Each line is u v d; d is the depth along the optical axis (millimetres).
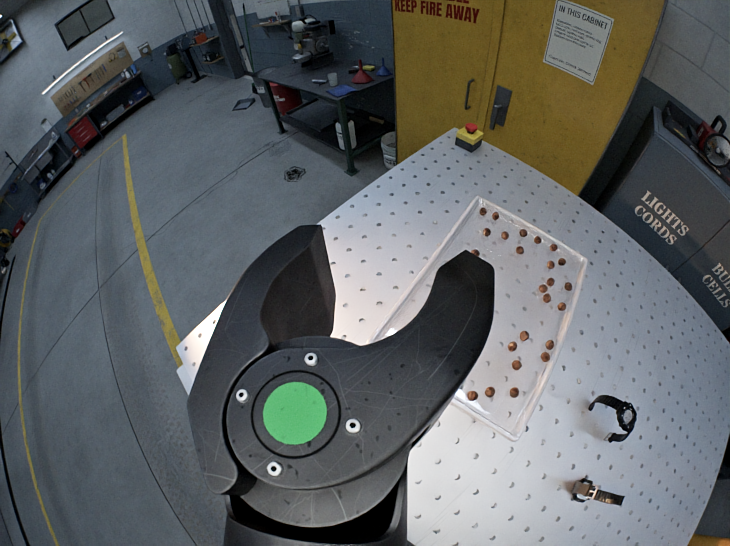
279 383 72
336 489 61
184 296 1646
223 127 2832
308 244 122
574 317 515
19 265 2345
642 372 418
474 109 1047
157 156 2790
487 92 929
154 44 3922
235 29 5151
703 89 369
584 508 311
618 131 885
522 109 871
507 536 313
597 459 356
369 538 57
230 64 3617
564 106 722
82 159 3855
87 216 2439
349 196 1946
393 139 2001
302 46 1782
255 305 92
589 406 402
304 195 1997
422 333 82
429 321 85
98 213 2403
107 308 1658
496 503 355
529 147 970
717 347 373
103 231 2185
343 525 77
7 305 1900
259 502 57
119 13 2626
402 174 774
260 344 81
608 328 488
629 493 287
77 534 631
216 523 925
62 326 1605
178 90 4469
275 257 114
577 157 817
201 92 3906
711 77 299
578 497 313
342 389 71
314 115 2321
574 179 890
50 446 994
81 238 2220
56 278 1954
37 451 928
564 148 840
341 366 75
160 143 2997
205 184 2248
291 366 76
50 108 2737
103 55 3076
